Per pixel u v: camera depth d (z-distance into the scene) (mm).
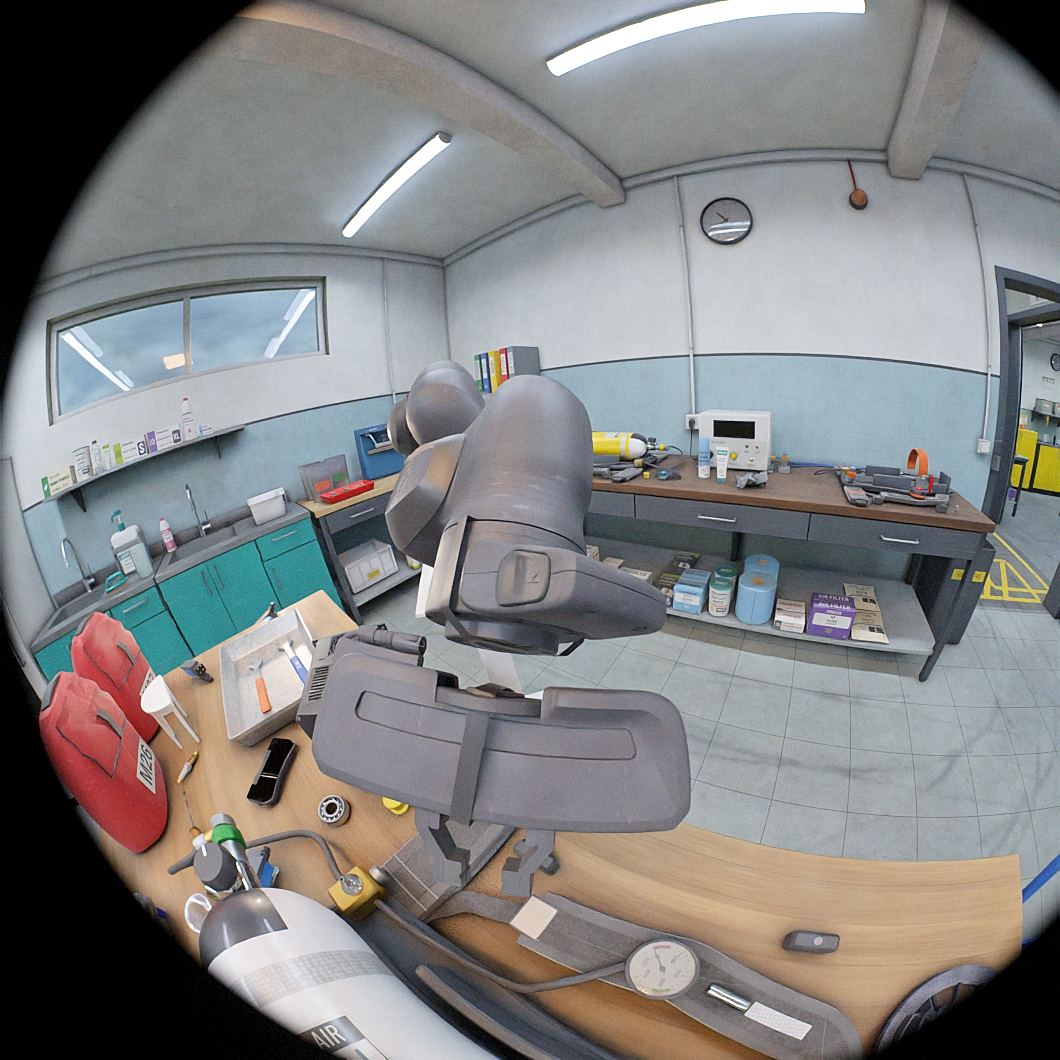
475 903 188
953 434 1308
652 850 262
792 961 106
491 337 2659
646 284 1933
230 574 1143
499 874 232
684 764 131
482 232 2228
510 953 144
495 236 2259
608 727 142
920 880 126
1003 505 2342
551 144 1111
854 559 1826
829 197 1212
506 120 883
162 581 783
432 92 607
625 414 2311
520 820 115
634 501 1640
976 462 1262
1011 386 1956
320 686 294
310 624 652
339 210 1306
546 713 142
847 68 445
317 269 1674
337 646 155
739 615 1624
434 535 216
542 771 129
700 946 138
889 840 564
